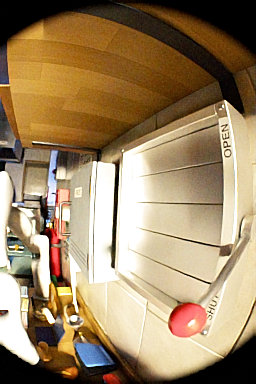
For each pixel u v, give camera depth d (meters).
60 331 0.422
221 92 0.173
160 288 0.217
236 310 0.132
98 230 0.348
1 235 0.282
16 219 0.511
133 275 0.277
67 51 0.140
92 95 0.246
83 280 0.695
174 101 0.249
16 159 3.260
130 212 0.310
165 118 0.281
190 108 0.227
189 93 0.218
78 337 0.419
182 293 0.180
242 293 0.133
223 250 0.124
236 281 0.128
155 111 0.292
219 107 0.130
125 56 0.155
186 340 0.182
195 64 0.151
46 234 1.245
